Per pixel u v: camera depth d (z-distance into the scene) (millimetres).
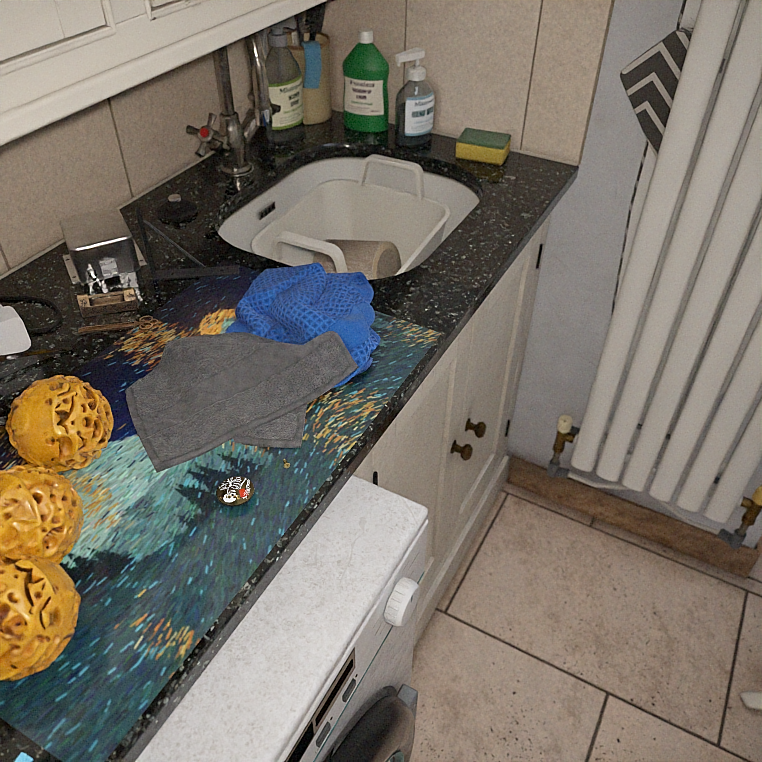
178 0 726
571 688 1502
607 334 1372
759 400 1306
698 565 1730
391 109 1424
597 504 1796
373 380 862
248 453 773
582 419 1672
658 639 1586
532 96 1272
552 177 1268
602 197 1331
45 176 1027
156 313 957
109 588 649
